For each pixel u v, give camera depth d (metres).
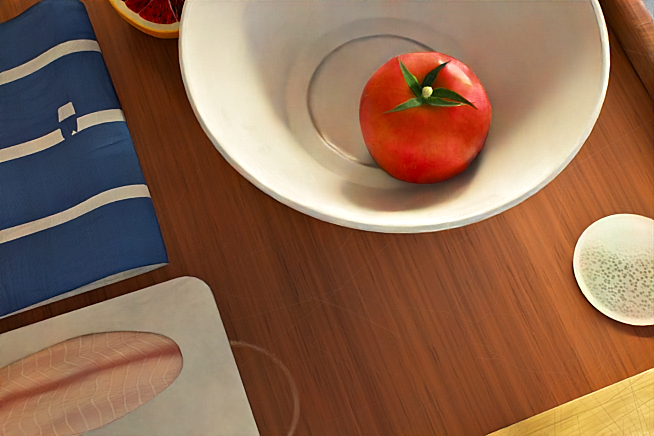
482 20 0.552
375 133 0.494
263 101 0.530
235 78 0.518
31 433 0.467
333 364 0.501
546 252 0.528
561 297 0.517
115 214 0.518
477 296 0.517
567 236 0.532
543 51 0.525
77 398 0.470
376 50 0.561
